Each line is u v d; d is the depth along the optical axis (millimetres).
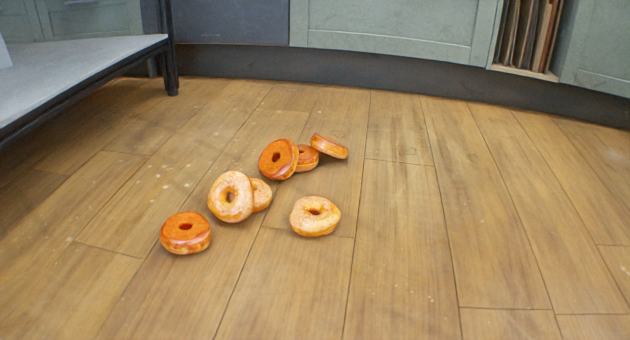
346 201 762
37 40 1329
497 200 783
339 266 608
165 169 832
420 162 909
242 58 1353
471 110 1232
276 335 488
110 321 472
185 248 588
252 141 963
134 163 849
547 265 609
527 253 638
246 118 1083
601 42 1038
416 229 695
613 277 571
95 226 646
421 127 1084
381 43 1190
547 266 607
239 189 664
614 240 663
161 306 511
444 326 507
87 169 816
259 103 1185
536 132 1118
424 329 503
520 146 1020
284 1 1153
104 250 596
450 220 720
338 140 987
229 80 1375
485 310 529
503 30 1109
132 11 1222
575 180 872
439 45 1162
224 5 1182
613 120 1237
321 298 550
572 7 1021
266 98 1223
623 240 662
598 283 561
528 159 955
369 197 777
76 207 689
